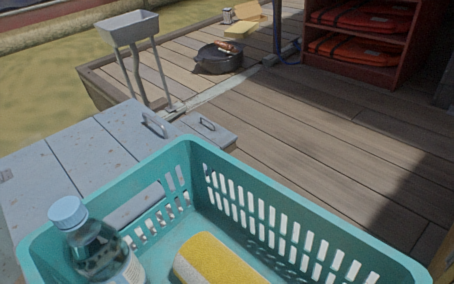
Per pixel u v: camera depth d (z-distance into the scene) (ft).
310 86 5.767
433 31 5.328
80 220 0.981
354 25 5.287
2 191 2.150
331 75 6.032
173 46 8.277
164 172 1.509
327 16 5.557
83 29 15.916
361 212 3.399
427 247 2.994
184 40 8.572
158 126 2.407
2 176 2.260
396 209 3.383
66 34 15.459
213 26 9.318
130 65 7.507
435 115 4.658
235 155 4.397
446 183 3.599
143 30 3.927
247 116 5.175
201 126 4.666
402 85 5.452
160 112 5.154
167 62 7.419
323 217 1.061
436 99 4.750
